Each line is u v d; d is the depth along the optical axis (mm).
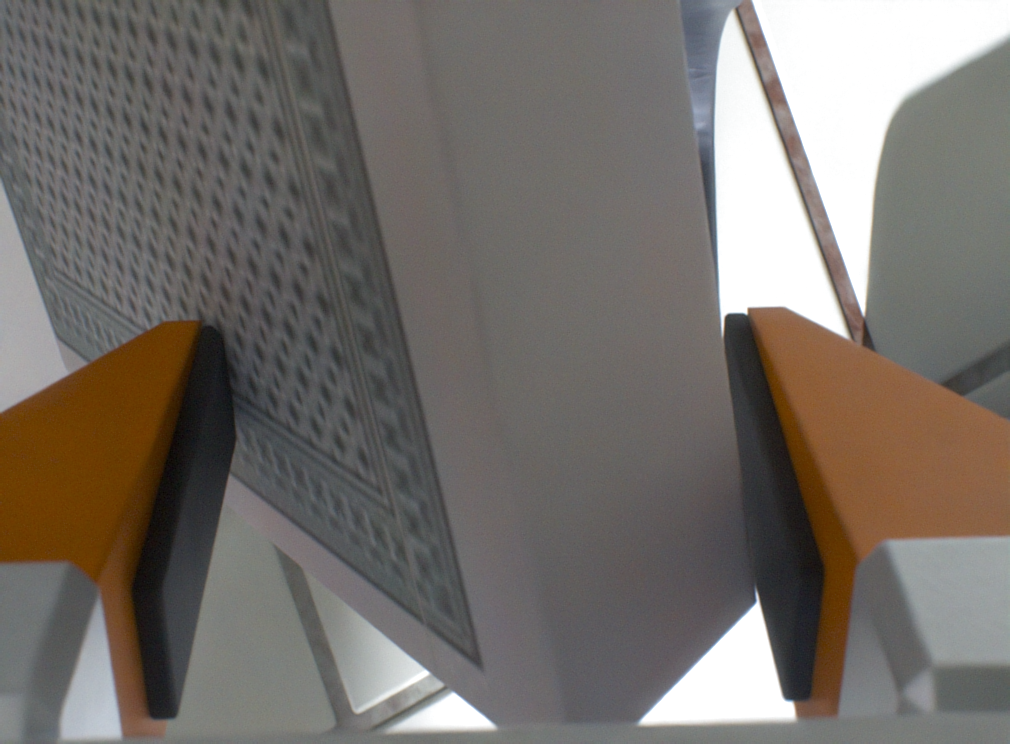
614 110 83
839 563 87
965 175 251
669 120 86
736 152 252
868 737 61
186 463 100
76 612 76
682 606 97
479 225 78
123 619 88
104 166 120
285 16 84
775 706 253
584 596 90
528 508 85
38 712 71
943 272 252
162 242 116
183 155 105
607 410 88
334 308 94
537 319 82
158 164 110
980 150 251
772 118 252
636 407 90
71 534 86
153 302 124
